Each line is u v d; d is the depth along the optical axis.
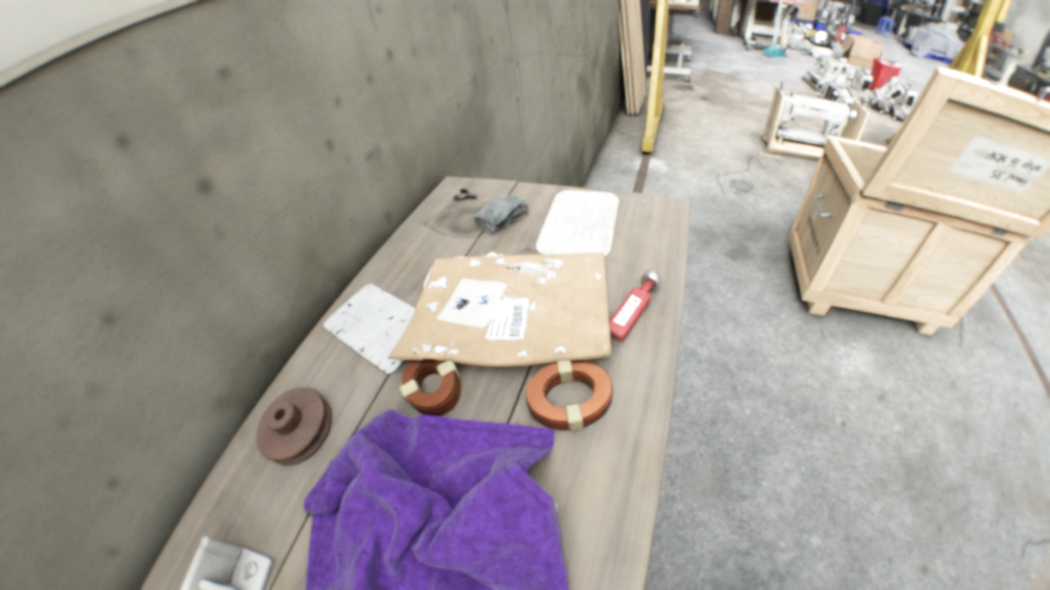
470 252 0.621
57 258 0.202
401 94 0.631
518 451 0.353
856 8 9.872
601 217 0.666
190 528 0.315
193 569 0.240
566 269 0.572
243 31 0.328
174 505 0.325
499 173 1.103
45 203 0.185
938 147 0.795
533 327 0.495
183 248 0.326
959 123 0.716
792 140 2.488
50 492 0.193
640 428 0.402
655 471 0.369
